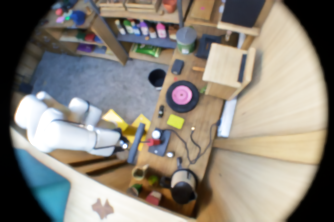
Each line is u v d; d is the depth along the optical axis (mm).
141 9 1187
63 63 2418
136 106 2026
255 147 326
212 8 1144
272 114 358
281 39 387
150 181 870
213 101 984
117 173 1366
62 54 2475
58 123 351
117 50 1917
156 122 1009
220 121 794
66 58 2433
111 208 339
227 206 459
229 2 539
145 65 2148
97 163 1444
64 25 1394
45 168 364
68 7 1444
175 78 1061
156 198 801
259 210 276
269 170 297
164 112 1016
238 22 623
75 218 344
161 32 1508
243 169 439
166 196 895
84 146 410
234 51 578
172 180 815
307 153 160
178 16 1100
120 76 2169
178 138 964
